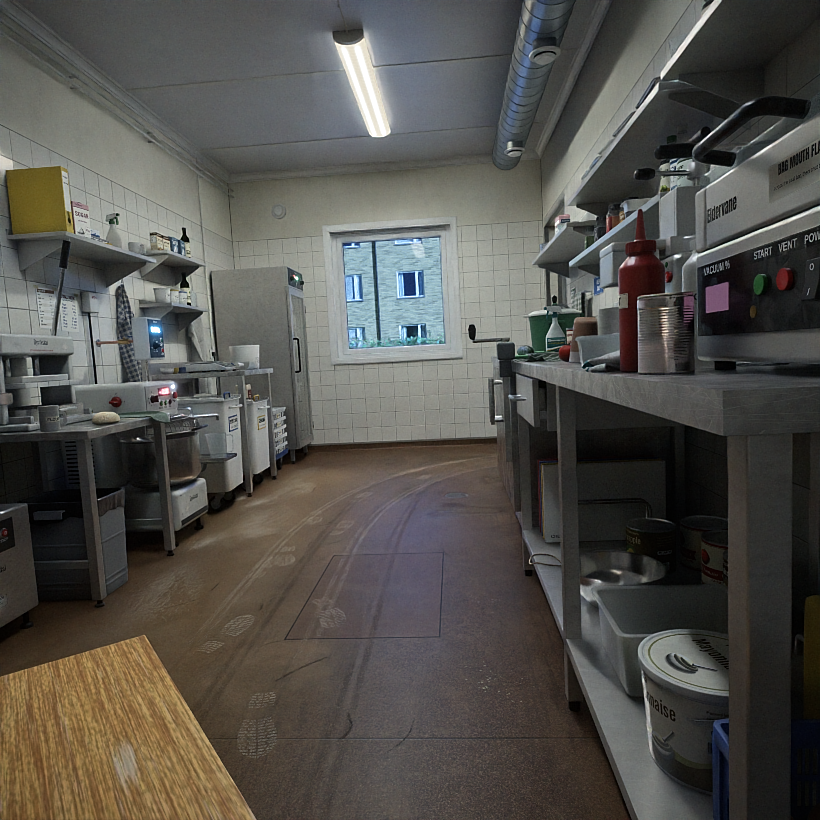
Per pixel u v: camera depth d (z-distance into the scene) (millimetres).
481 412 6010
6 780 784
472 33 3542
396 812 1239
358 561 2779
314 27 3388
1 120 2948
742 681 559
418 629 2059
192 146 5080
